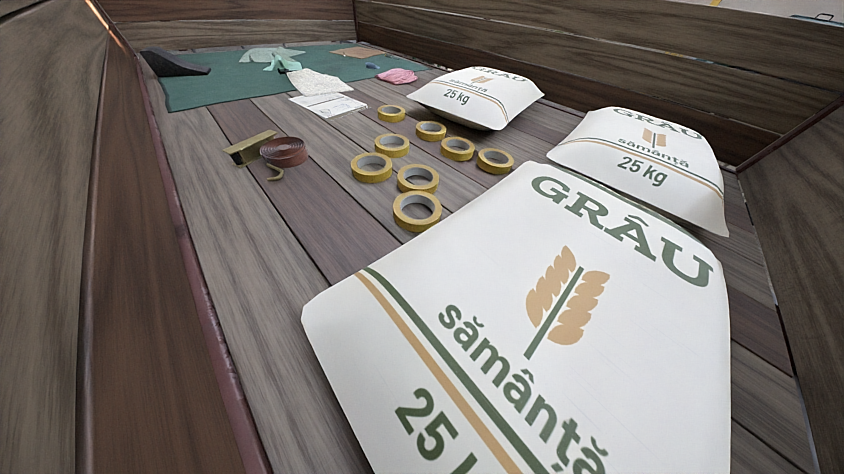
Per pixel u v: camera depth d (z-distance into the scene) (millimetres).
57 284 139
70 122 257
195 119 648
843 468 205
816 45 507
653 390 160
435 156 612
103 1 899
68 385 113
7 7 263
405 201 450
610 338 185
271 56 1232
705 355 181
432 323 186
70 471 93
